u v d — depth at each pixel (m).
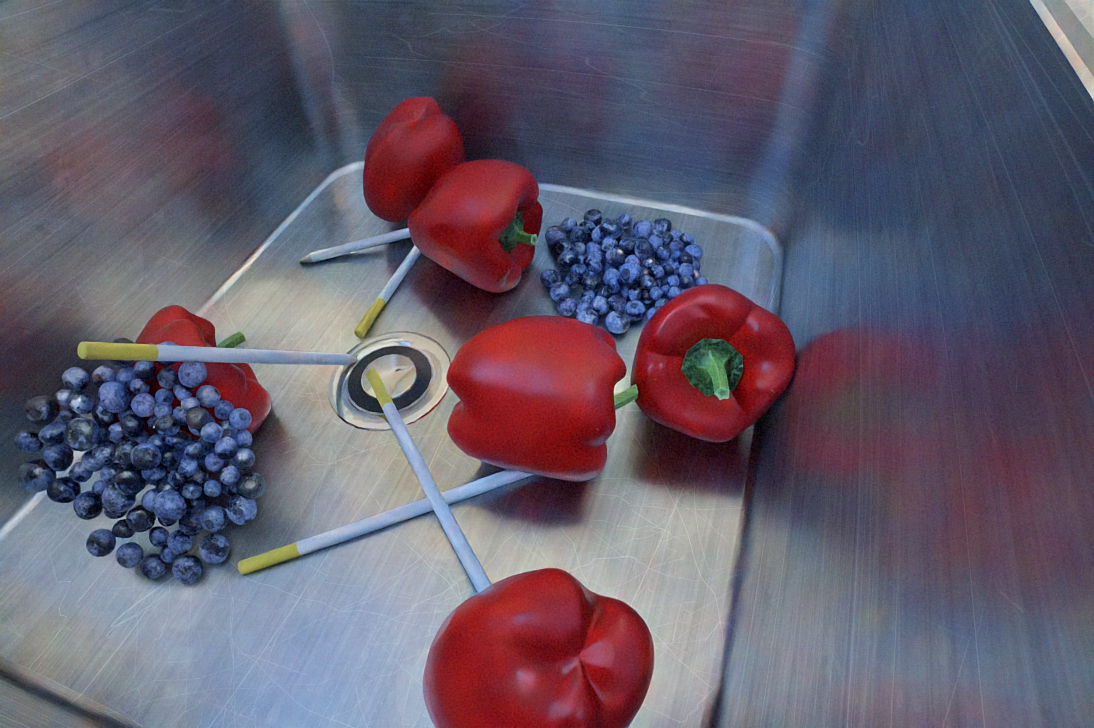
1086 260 0.092
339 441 0.395
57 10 0.329
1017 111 0.128
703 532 0.347
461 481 0.374
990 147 0.138
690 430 0.347
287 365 0.440
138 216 0.406
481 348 0.327
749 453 0.379
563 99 0.503
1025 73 0.128
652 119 0.491
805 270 0.374
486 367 0.320
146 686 0.296
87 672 0.301
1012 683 0.085
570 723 0.206
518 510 0.360
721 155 0.494
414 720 0.286
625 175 0.538
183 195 0.439
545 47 0.473
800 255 0.408
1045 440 0.092
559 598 0.224
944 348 0.140
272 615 0.321
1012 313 0.112
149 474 0.308
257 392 0.372
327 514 0.361
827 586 0.181
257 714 0.288
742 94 0.450
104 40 0.356
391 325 0.462
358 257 0.516
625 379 0.421
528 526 0.353
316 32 0.512
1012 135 0.127
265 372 0.436
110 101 0.368
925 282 0.163
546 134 0.533
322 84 0.545
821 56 0.400
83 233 0.370
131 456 0.296
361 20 0.502
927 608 0.116
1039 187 0.112
